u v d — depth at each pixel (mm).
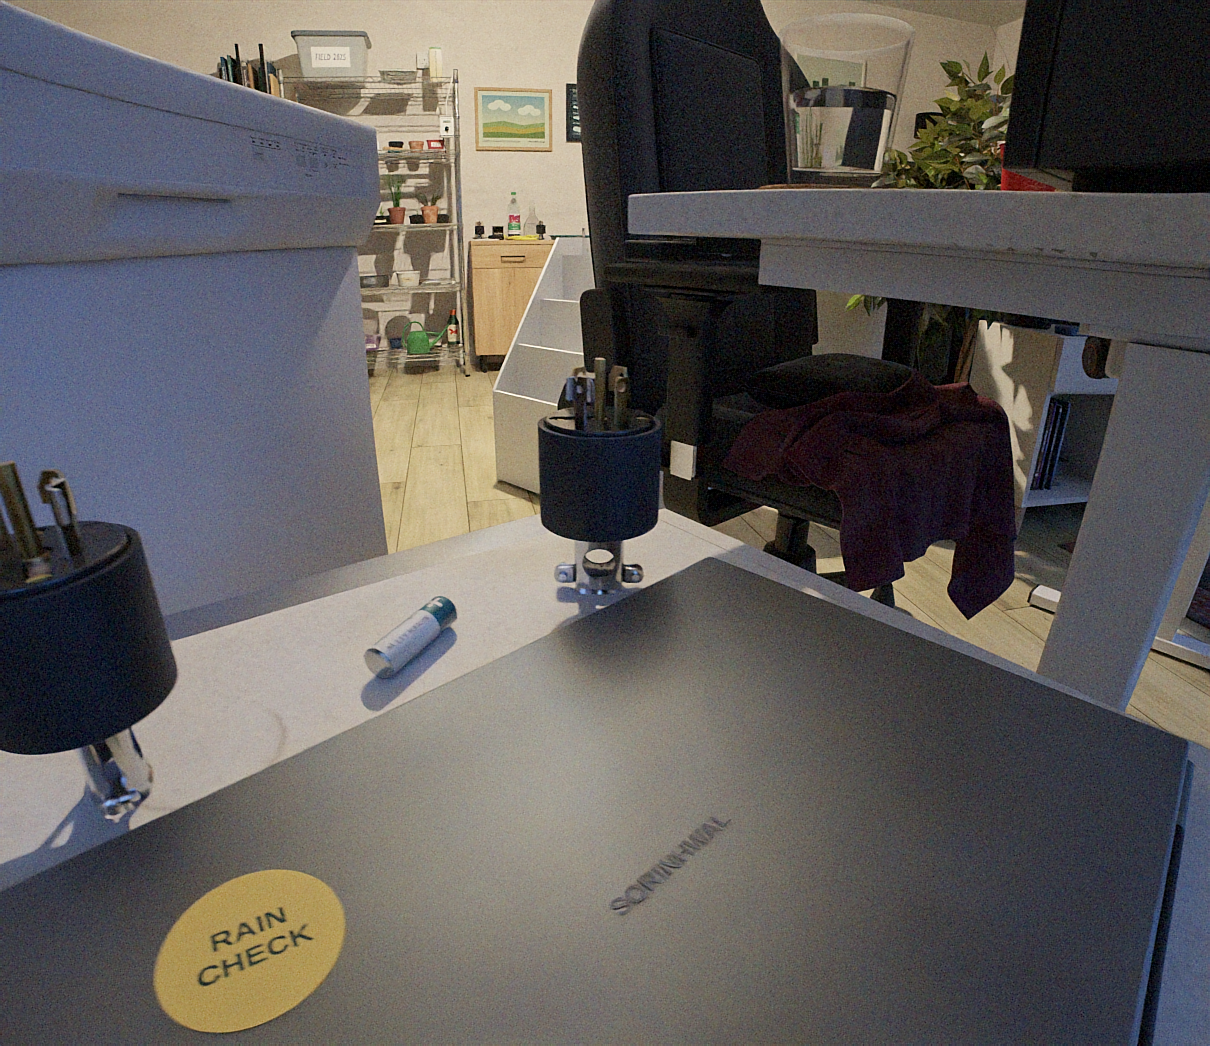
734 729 217
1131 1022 124
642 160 963
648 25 964
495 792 190
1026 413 1764
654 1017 130
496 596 338
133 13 3178
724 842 174
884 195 305
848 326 1905
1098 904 150
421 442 2665
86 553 174
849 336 1919
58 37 327
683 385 884
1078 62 249
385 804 184
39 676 161
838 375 969
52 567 166
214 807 178
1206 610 1459
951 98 1731
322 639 297
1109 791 185
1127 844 166
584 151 1003
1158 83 232
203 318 504
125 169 381
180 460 495
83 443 403
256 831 172
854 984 135
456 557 388
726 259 518
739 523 1942
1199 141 227
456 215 3982
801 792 191
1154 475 296
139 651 183
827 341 1901
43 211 337
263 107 498
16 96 312
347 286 722
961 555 1145
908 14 4041
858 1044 123
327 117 589
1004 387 1835
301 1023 125
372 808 183
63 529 169
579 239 2181
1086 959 137
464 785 193
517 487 2194
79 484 402
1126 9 233
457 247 4059
